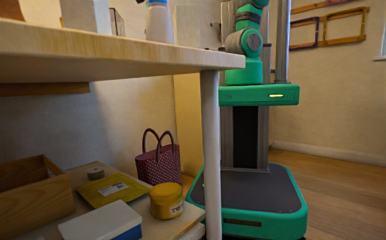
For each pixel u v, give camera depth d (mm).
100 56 271
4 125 917
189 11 448
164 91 1577
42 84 980
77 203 784
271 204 823
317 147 1988
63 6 294
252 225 776
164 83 1569
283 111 2141
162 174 1327
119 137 1338
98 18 302
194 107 1509
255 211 783
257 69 805
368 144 1740
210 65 446
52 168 812
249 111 1065
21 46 212
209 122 575
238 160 1135
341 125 1838
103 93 1231
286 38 891
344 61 1739
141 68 417
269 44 975
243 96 766
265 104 758
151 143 1537
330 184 1445
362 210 1149
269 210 785
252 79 803
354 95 1739
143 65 358
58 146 1084
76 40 248
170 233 606
